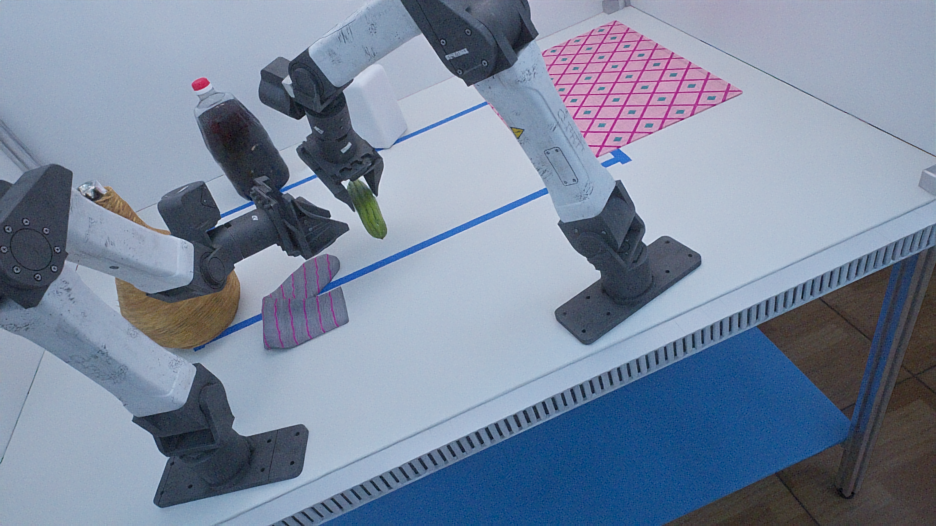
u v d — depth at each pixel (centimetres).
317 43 67.1
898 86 78.8
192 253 70.7
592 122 107.3
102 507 76.1
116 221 61.4
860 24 80.4
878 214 73.7
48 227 50.9
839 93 89.1
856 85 85.4
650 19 131.5
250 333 92.9
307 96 72.1
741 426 128.7
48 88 117.2
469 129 119.6
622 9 139.6
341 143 82.0
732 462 123.8
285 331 88.1
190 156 133.3
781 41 96.3
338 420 75.1
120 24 114.3
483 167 107.9
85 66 116.8
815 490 136.5
